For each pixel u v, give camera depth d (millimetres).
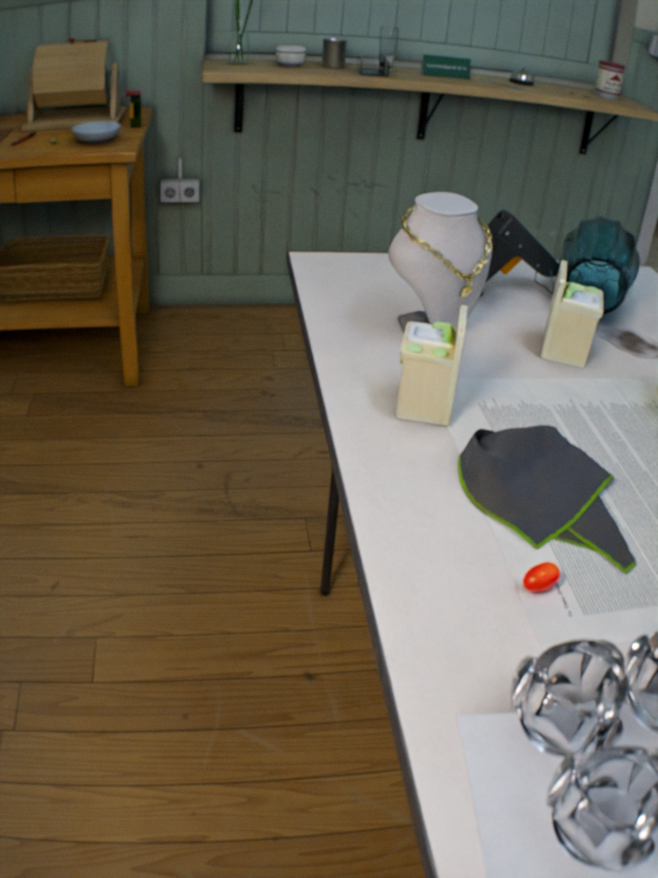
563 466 867
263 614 1608
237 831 1194
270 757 1325
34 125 2024
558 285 1026
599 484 834
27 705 1352
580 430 949
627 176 2684
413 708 598
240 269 2712
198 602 1619
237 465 2017
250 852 1163
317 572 1723
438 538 768
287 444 2110
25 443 2018
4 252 2275
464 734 579
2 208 2424
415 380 903
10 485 1871
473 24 2423
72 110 2185
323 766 1318
